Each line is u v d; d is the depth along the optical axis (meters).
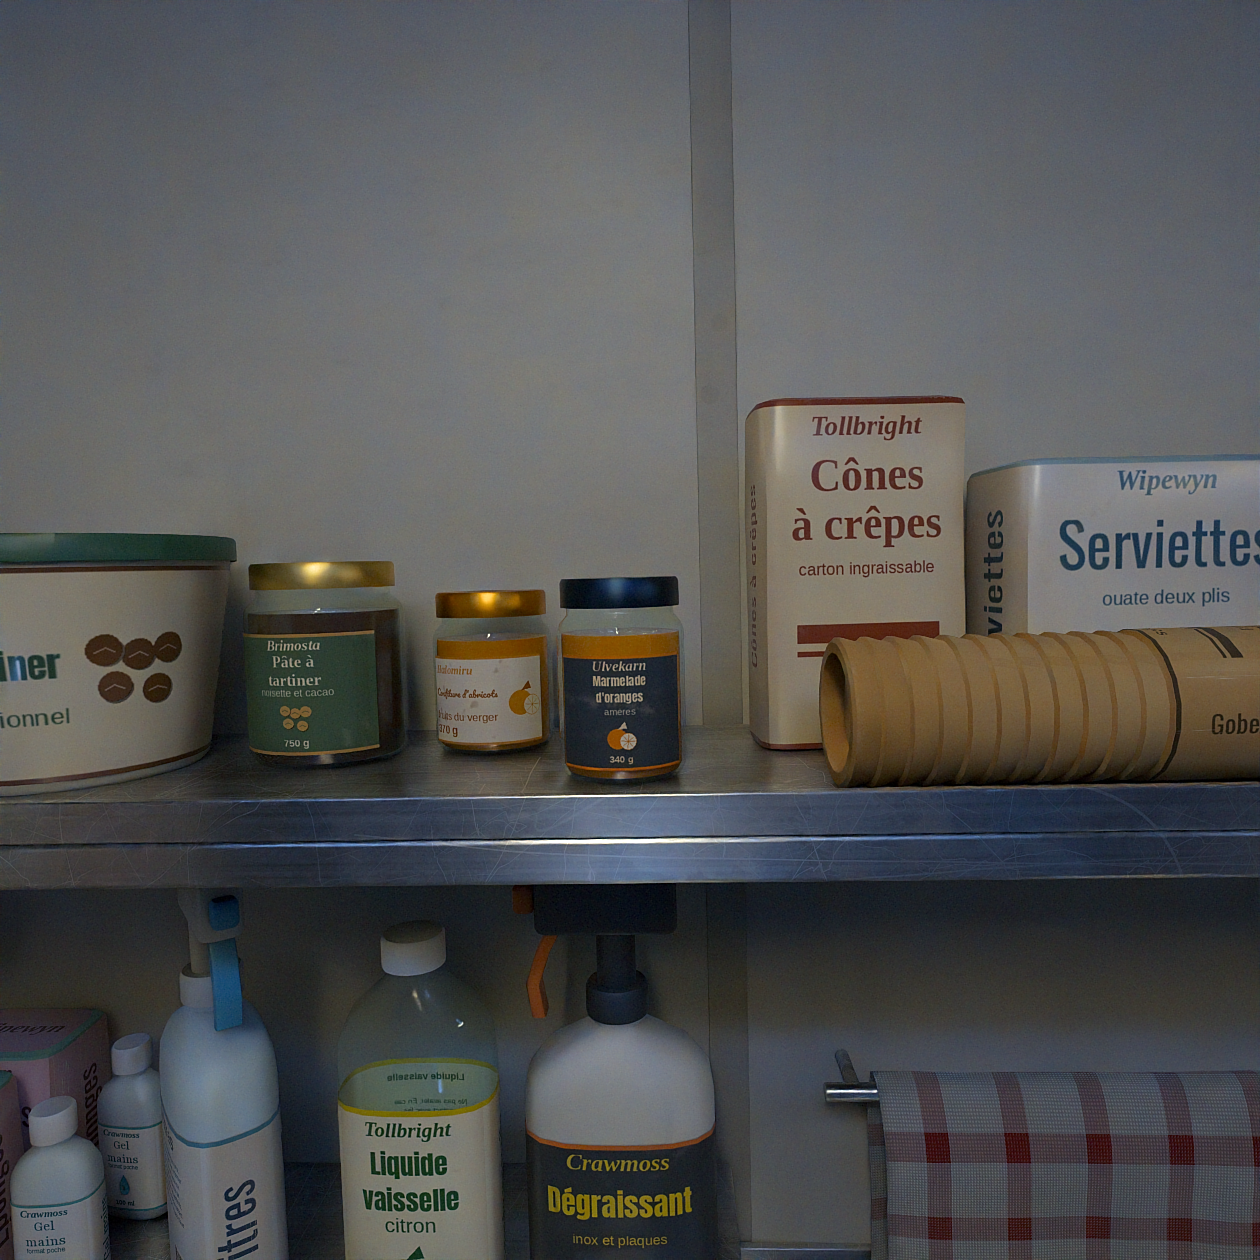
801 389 0.597
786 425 0.500
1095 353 0.587
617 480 0.607
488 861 0.362
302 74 0.598
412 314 0.606
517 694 0.522
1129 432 0.590
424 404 0.609
